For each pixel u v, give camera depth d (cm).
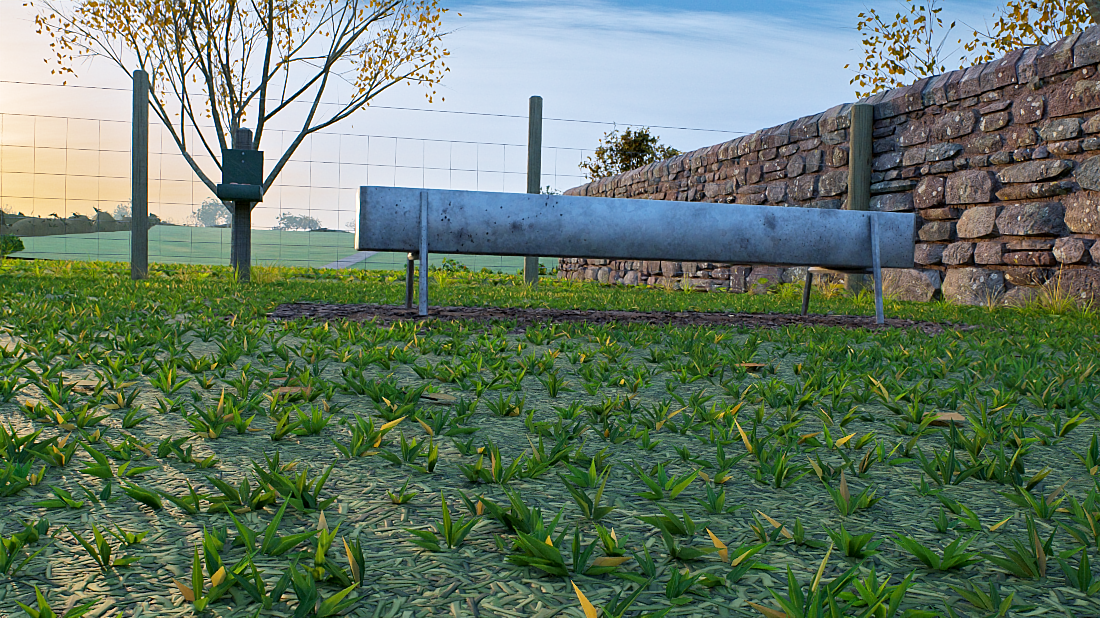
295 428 65.0
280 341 137.9
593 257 227.5
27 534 37.5
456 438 64.3
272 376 93.7
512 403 81.8
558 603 33.0
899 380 110.3
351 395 83.7
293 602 32.3
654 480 53.1
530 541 36.0
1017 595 35.2
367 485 49.8
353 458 56.6
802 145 639.8
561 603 33.0
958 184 474.4
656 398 88.0
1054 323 262.6
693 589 34.9
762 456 58.2
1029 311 348.2
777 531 41.9
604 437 64.9
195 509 43.1
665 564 37.8
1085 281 390.4
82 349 113.5
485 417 73.7
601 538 39.6
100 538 35.0
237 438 61.7
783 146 669.7
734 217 234.3
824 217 240.3
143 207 460.3
